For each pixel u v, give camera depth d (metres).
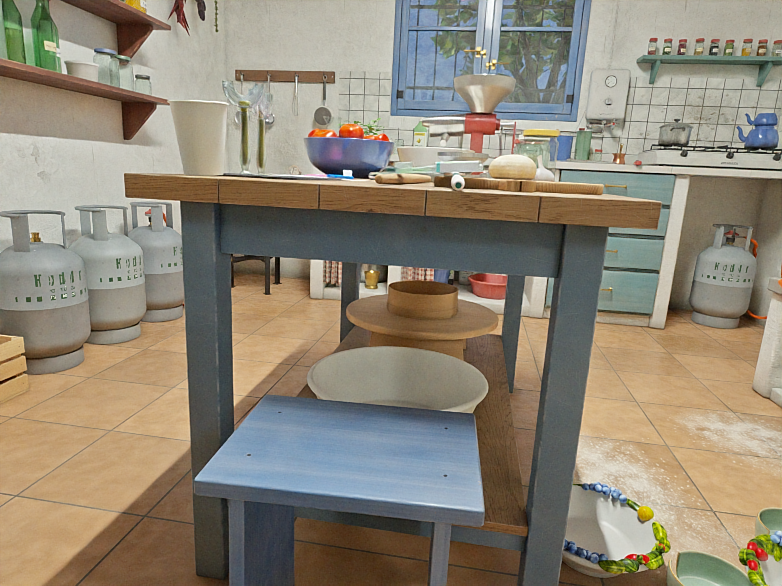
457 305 1.641
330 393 1.247
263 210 0.855
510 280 1.868
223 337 0.921
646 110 3.229
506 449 1.138
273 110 3.613
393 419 0.786
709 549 1.165
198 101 0.777
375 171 1.454
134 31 2.499
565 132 3.288
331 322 2.760
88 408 1.680
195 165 0.813
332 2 3.399
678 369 2.305
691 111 3.190
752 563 0.994
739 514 1.296
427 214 0.714
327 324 2.720
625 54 3.190
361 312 1.604
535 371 2.197
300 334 2.535
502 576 1.056
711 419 1.822
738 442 1.665
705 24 3.088
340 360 1.299
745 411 1.901
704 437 1.687
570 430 0.831
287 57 3.521
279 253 0.866
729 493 1.383
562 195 0.714
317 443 0.706
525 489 1.357
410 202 0.715
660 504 1.321
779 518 1.221
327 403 0.829
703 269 3.016
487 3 3.261
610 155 3.307
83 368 1.997
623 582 1.056
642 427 1.736
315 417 0.780
